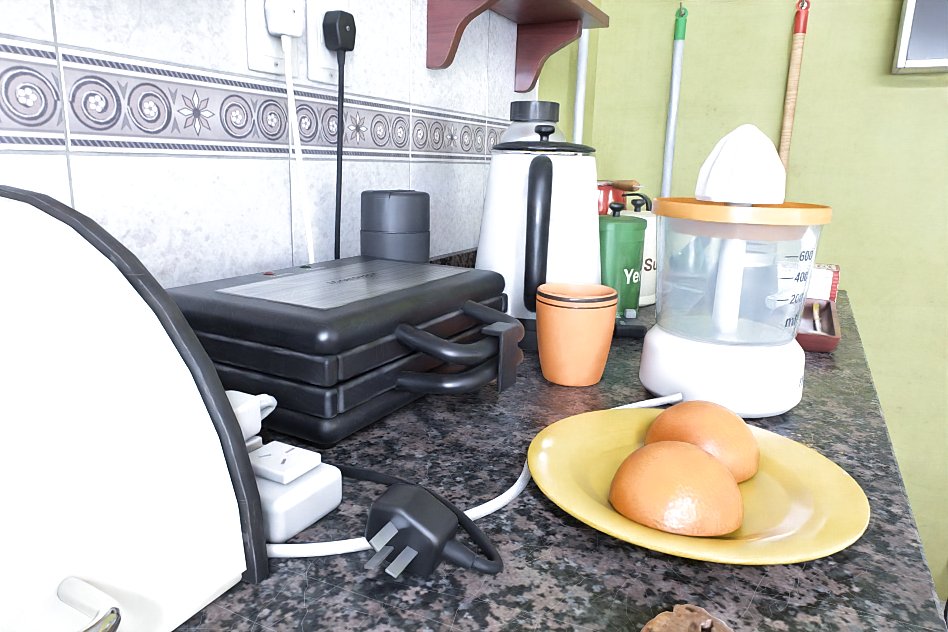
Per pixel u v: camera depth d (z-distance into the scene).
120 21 0.540
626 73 1.672
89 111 0.525
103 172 0.543
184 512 0.278
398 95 0.907
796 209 0.486
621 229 0.818
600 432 0.470
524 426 0.511
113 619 0.208
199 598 0.284
